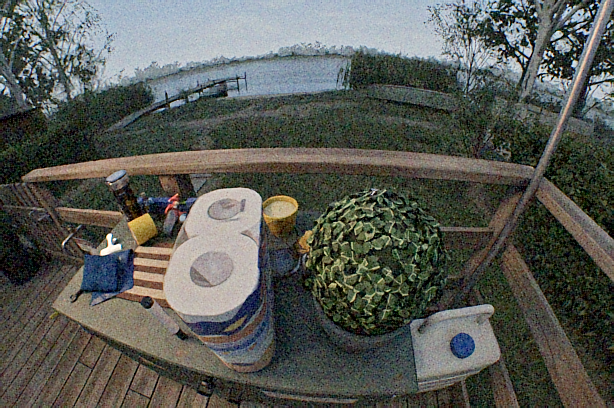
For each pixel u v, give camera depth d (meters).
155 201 0.626
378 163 0.519
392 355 0.324
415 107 7.101
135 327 0.360
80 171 0.631
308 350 0.344
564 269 1.211
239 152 0.601
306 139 4.427
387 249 0.185
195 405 0.744
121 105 9.247
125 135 6.505
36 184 0.753
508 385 0.445
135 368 0.838
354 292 0.185
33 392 0.600
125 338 0.338
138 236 0.509
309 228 0.586
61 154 3.828
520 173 0.483
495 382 0.499
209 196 0.312
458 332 0.551
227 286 0.198
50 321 0.943
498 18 4.974
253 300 0.199
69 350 0.829
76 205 2.930
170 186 0.637
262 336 0.250
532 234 1.712
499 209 0.616
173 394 0.770
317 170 0.545
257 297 0.206
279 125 5.062
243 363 0.272
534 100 8.119
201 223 0.266
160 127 6.520
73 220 0.892
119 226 0.615
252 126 5.246
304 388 0.293
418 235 0.184
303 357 0.334
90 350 0.861
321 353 0.339
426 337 0.559
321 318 0.267
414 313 0.180
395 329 0.245
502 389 0.458
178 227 0.605
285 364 0.325
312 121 5.339
